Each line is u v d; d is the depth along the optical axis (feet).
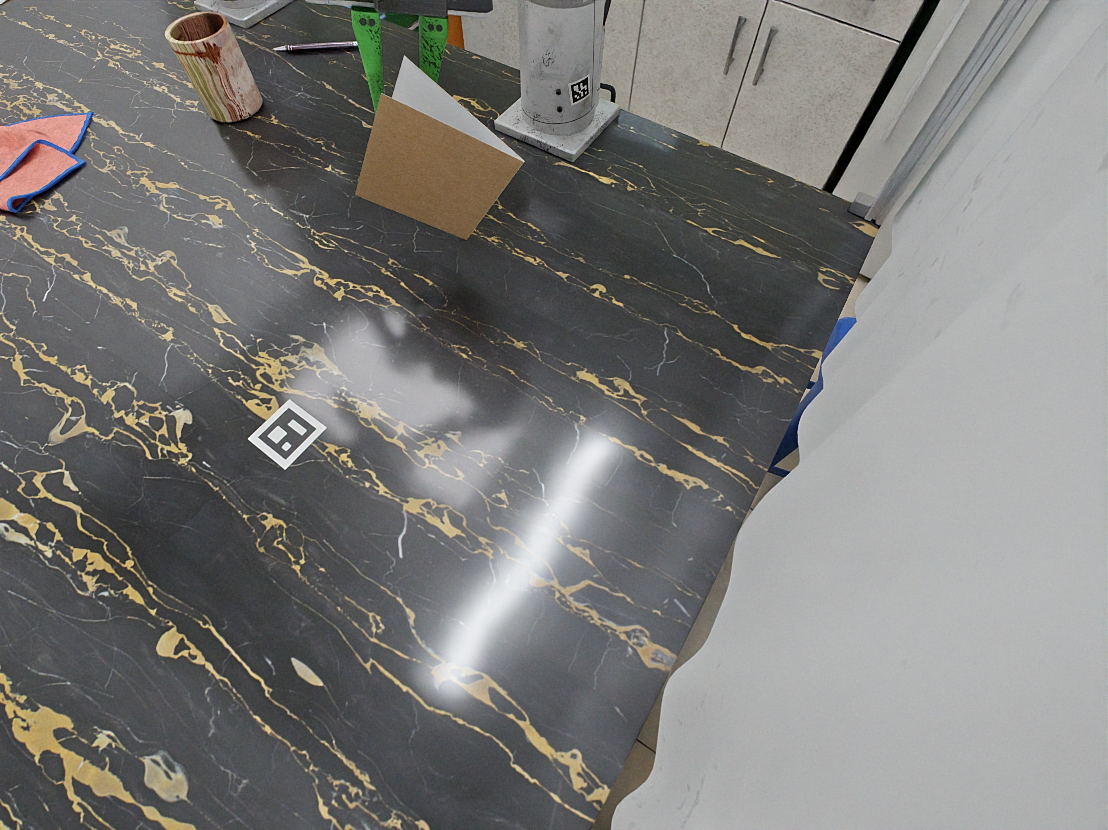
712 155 2.147
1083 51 0.824
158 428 1.560
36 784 1.145
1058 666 0.301
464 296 1.798
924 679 0.411
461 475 1.507
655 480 1.507
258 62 2.425
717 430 1.581
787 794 0.570
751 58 4.487
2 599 1.328
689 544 1.425
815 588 0.826
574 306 1.784
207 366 1.661
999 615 0.376
